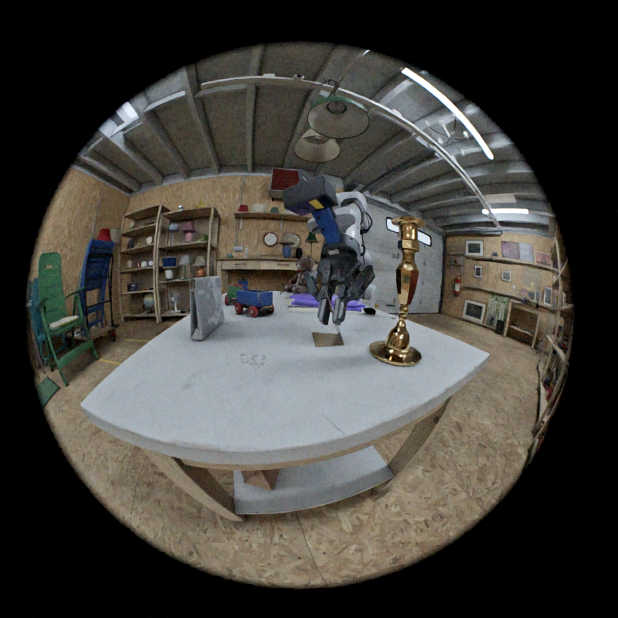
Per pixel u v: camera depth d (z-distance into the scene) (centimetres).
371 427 9.8
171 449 6.6
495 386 63.5
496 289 205.3
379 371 17.4
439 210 251.2
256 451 7.9
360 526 18.8
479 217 179.7
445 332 211.3
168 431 7.3
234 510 18.4
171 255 214.5
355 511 25.4
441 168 124.5
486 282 234.0
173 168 157.0
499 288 195.8
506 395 47.5
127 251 163.5
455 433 45.3
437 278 354.0
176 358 17.1
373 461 34.7
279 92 57.8
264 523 21.5
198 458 7.2
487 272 226.7
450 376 14.3
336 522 22.1
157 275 183.9
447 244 341.1
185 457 7.0
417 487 27.4
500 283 191.1
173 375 13.7
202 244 204.0
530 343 97.6
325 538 16.1
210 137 113.6
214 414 10.2
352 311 49.9
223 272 246.3
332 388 14.7
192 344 21.6
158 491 18.8
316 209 22.1
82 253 79.9
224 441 8.0
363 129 45.0
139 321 194.4
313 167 220.9
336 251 28.0
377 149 142.7
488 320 231.4
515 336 145.9
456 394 21.1
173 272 222.2
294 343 25.1
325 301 26.2
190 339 23.3
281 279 270.8
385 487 31.0
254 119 99.7
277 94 60.7
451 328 234.8
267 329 30.8
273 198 234.3
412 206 278.4
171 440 6.7
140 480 18.2
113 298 176.1
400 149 126.1
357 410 11.6
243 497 23.0
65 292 55.5
